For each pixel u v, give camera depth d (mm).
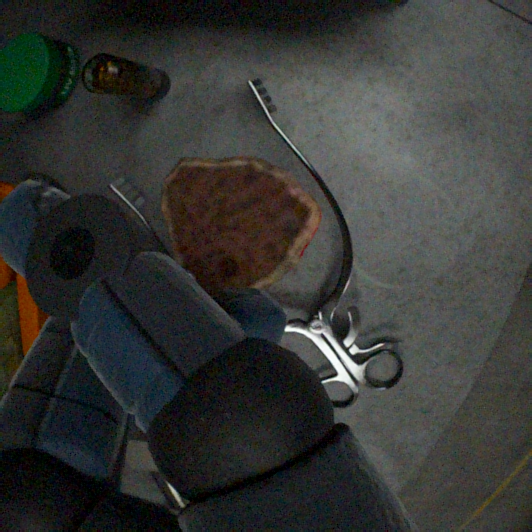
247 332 84
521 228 173
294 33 151
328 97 163
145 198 194
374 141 169
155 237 180
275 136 174
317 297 205
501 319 196
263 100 154
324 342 204
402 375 215
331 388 228
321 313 195
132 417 79
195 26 154
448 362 212
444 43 141
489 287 190
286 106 167
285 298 207
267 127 172
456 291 193
